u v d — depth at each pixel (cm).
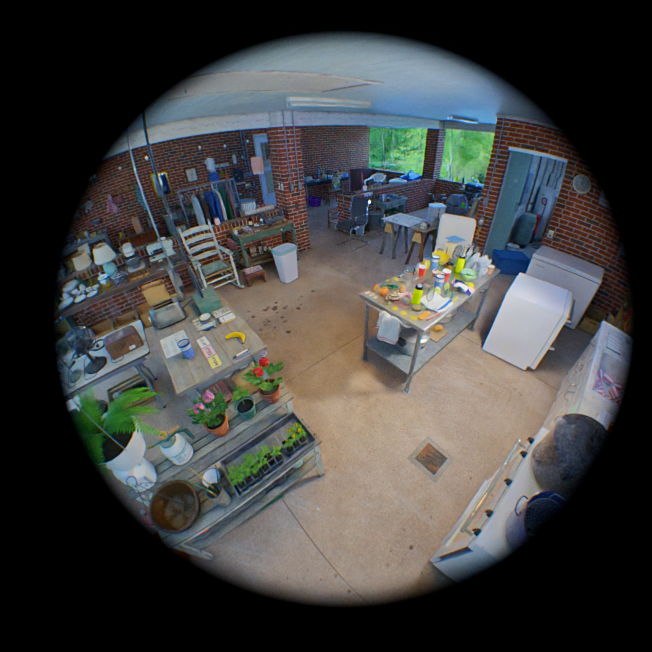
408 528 161.5
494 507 106.0
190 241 374.6
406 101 284.2
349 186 883.9
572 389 181.3
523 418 223.9
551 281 315.3
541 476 99.9
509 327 259.2
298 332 328.7
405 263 475.8
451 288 239.9
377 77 152.2
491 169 364.2
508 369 272.1
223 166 628.2
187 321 222.8
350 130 823.4
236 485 134.1
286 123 383.0
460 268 259.5
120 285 294.0
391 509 172.2
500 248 492.1
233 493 131.1
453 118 443.0
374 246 547.0
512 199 420.8
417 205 759.6
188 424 226.4
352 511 172.0
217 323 219.8
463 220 338.0
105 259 288.6
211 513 121.9
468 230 341.0
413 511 170.3
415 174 749.5
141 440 87.5
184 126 309.9
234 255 458.6
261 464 133.4
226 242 437.2
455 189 730.5
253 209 462.2
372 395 251.7
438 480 186.8
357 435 219.3
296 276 439.3
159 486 130.5
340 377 270.0
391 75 144.4
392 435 218.5
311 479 190.6
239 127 359.4
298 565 144.1
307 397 251.1
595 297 324.6
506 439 209.2
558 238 335.3
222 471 140.6
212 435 139.7
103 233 472.9
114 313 360.2
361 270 460.9
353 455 205.5
